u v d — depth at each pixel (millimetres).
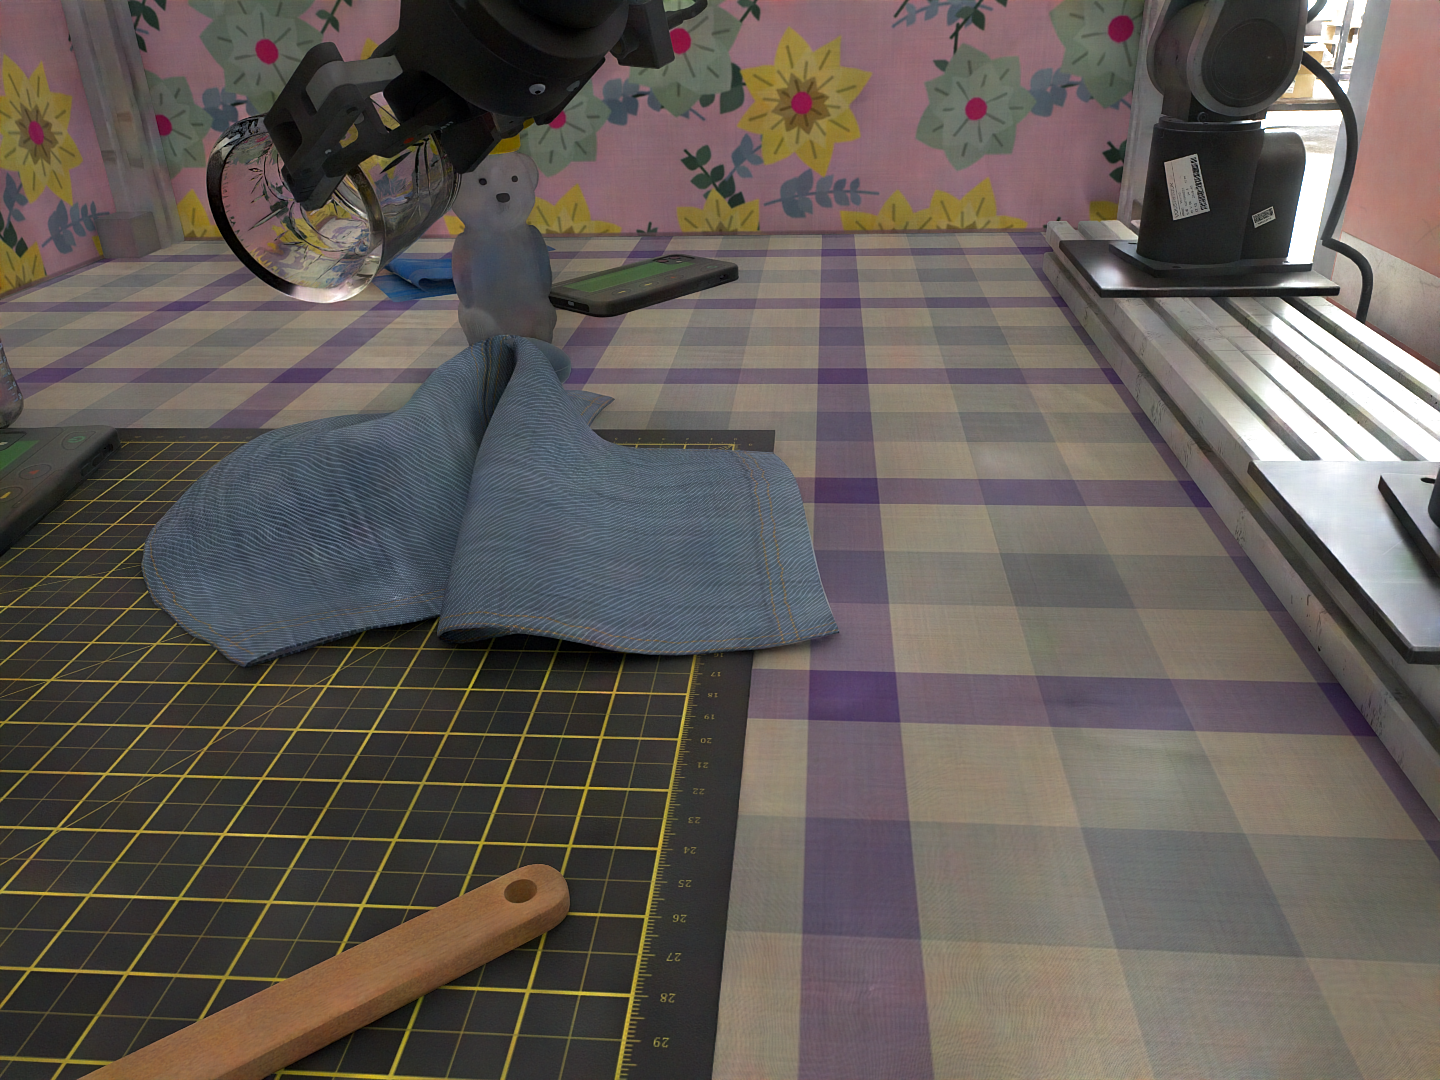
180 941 290
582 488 478
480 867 311
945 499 525
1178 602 434
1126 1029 261
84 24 1007
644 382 690
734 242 1045
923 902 298
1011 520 503
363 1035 262
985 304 827
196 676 402
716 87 1018
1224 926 288
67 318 865
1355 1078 248
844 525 503
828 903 299
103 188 1059
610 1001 269
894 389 665
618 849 316
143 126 1064
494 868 311
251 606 440
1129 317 647
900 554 477
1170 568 459
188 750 363
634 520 473
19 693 396
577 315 832
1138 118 970
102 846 323
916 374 689
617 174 1060
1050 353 718
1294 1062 252
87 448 575
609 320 818
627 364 723
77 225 1023
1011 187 1034
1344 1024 261
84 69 1021
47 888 309
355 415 559
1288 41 636
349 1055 258
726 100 1022
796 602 434
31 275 965
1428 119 2809
